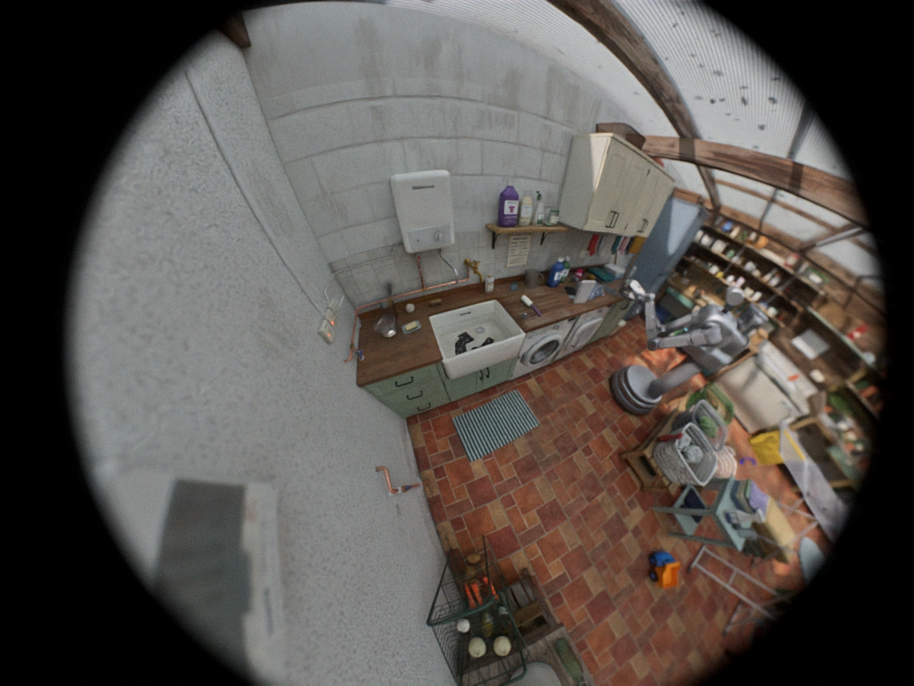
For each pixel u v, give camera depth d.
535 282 1.536
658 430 1.291
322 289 0.729
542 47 0.296
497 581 0.730
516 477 1.249
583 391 1.758
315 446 0.410
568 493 1.129
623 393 1.558
